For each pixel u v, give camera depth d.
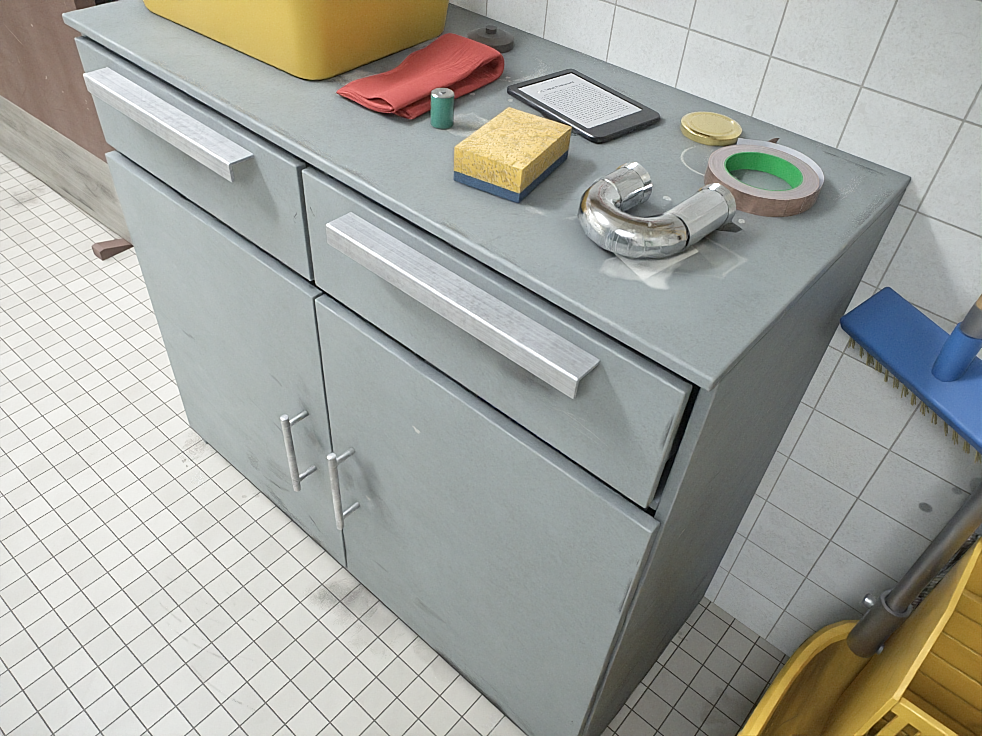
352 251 0.763
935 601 0.772
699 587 1.294
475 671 1.192
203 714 1.237
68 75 1.836
